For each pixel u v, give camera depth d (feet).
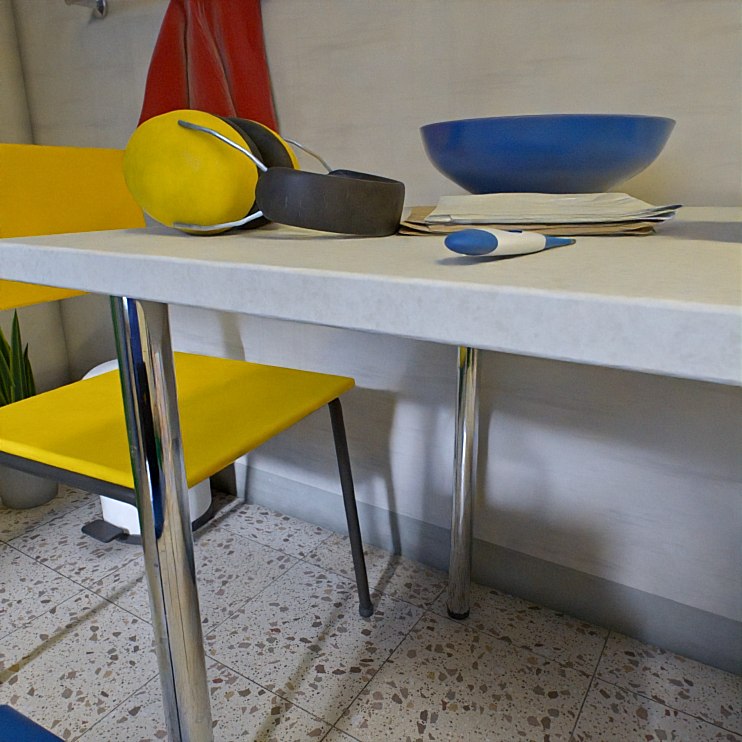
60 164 3.113
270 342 4.445
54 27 4.846
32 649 3.449
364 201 1.261
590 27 2.842
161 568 1.590
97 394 3.025
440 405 3.801
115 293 1.117
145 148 1.303
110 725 2.963
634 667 3.292
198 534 4.563
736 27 2.554
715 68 2.627
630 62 2.791
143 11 4.300
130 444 1.508
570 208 1.655
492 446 3.676
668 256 0.975
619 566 3.433
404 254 1.026
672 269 0.835
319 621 3.652
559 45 2.931
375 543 4.387
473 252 0.875
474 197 1.863
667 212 1.384
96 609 3.769
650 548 3.312
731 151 2.671
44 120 5.213
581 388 3.294
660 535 3.265
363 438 4.201
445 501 3.964
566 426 3.394
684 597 3.279
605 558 3.467
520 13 2.988
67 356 5.949
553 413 3.416
